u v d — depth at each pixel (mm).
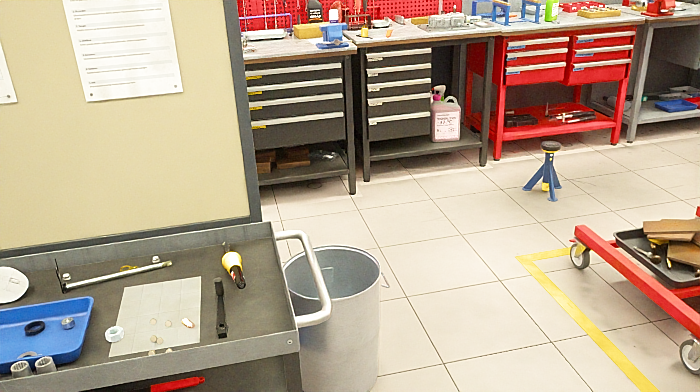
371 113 3569
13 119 1282
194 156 1408
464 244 3004
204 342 1125
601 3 4103
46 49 1240
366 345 1987
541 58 3735
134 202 1422
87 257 1402
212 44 1311
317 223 3281
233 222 1497
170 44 1288
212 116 1378
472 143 3825
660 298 2201
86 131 1328
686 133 4300
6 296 1270
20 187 1347
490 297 2584
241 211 1495
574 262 2770
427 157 4093
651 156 3937
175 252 1440
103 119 1325
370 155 3713
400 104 3586
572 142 4233
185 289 1291
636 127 4459
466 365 2204
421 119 3659
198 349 1045
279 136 3336
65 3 1209
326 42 3074
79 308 1219
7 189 1342
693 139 4185
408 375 2170
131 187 1405
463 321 2441
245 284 1226
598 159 3930
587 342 2288
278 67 3181
